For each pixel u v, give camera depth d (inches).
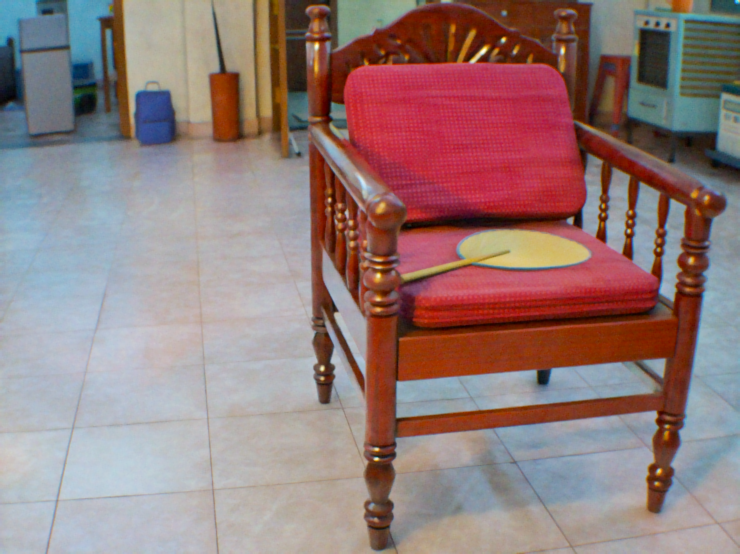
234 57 212.51
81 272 118.03
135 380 85.51
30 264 122.33
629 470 67.84
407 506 64.34
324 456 71.41
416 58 69.17
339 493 66.21
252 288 110.06
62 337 96.29
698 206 51.92
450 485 66.85
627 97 228.57
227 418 77.85
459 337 53.87
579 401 57.81
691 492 64.37
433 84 67.06
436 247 62.11
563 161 66.86
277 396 81.76
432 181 65.35
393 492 66.17
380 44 68.39
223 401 80.98
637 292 55.20
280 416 78.05
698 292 54.64
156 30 211.15
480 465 69.47
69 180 176.09
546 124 67.28
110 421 77.58
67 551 59.45
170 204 152.84
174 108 219.58
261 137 216.98
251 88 216.17
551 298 54.37
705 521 60.65
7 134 242.92
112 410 79.58
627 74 213.80
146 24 210.20
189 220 142.06
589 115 229.06
